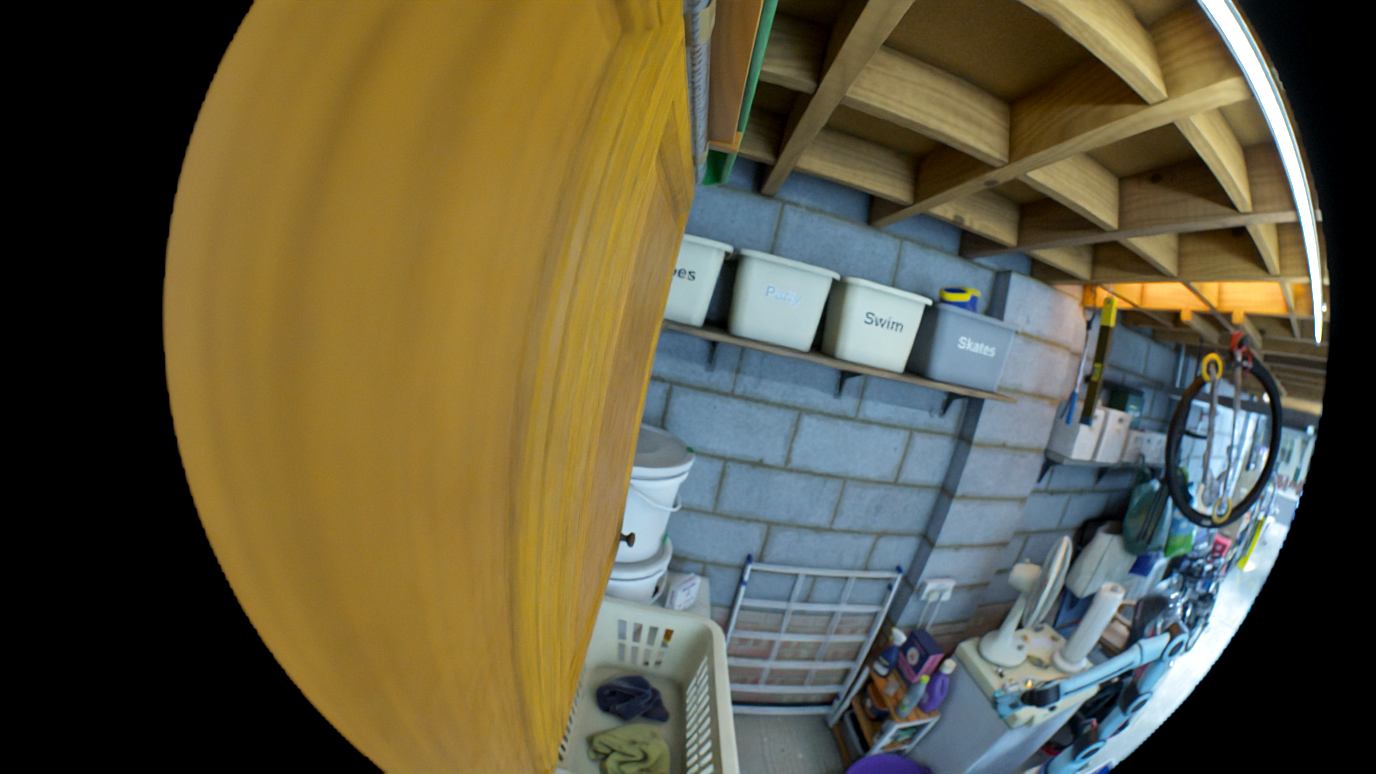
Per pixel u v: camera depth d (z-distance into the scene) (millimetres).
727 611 1465
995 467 1440
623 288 342
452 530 101
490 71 77
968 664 1095
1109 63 315
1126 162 663
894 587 1480
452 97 67
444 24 54
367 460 61
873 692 1315
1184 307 990
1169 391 1414
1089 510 1650
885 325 1210
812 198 1469
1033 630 1227
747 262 1169
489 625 126
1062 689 551
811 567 1489
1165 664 371
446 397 96
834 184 1475
